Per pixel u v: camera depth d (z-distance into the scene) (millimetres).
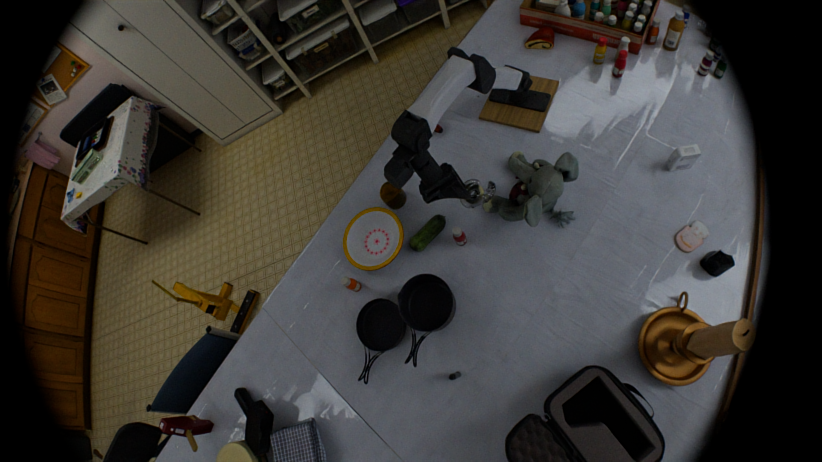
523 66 1164
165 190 2939
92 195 2050
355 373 1026
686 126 898
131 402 2299
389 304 1056
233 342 1348
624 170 929
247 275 2261
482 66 752
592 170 966
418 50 2372
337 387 1029
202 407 1184
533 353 872
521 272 949
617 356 797
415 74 2306
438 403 915
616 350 802
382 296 1075
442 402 912
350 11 2063
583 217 934
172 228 2724
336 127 2406
